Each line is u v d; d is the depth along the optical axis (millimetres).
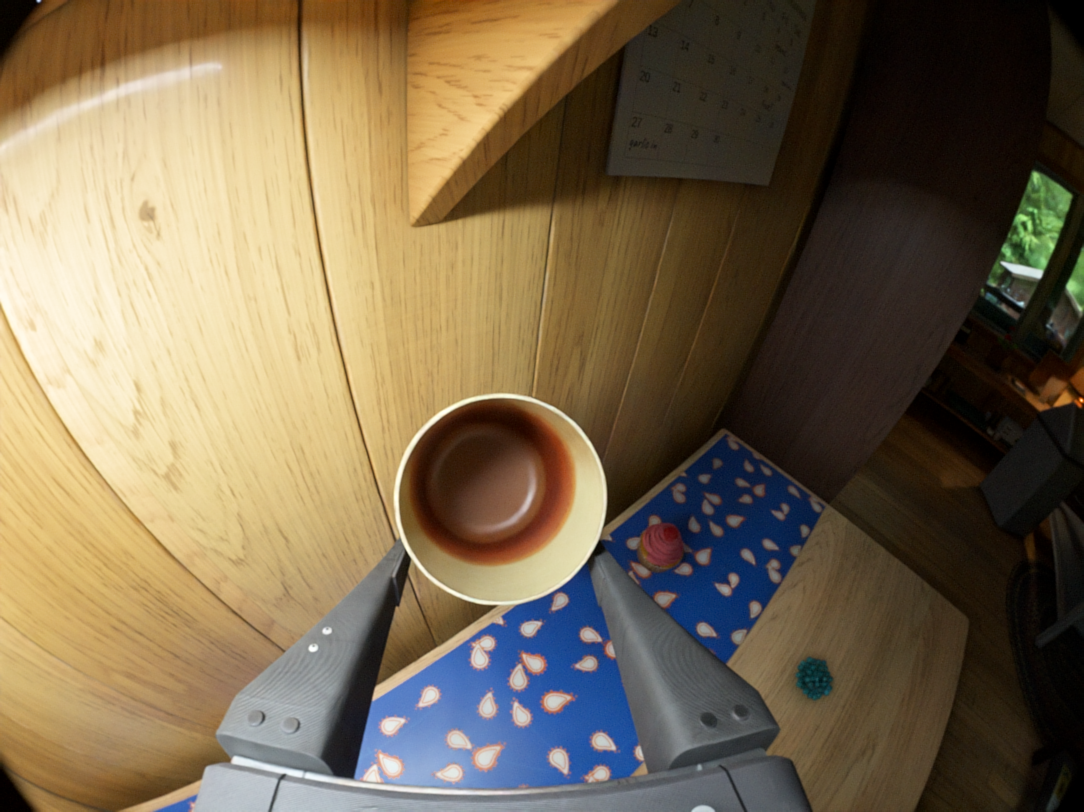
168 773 244
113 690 164
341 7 97
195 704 234
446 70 110
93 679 148
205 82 85
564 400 358
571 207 234
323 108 119
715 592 505
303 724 68
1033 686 788
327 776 64
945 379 2357
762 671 421
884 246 473
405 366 221
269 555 222
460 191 152
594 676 413
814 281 582
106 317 102
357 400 211
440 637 495
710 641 451
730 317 537
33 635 104
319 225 147
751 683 409
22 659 96
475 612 523
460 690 386
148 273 107
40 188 60
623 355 385
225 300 135
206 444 159
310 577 260
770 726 73
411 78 126
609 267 293
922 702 361
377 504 269
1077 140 818
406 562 150
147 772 220
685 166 270
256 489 192
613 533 567
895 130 386
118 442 125
